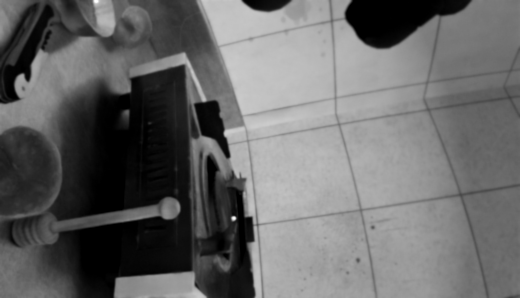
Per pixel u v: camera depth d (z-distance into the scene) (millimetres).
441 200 567
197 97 451
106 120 411
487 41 486
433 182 586
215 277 400
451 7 93
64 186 319
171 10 550
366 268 595
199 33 585
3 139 220
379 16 102
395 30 102
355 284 594
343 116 726
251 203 750
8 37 274
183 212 331
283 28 571
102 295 350
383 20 102
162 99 397
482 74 554
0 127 256
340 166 690
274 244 694
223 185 457
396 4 97
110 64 445
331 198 675
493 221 503
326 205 674
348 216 646
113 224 391
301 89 692
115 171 413
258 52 626
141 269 327
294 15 545
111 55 452
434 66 571
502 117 548
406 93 648
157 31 590
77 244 325
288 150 757
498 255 480
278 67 651
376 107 696
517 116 531
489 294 468
